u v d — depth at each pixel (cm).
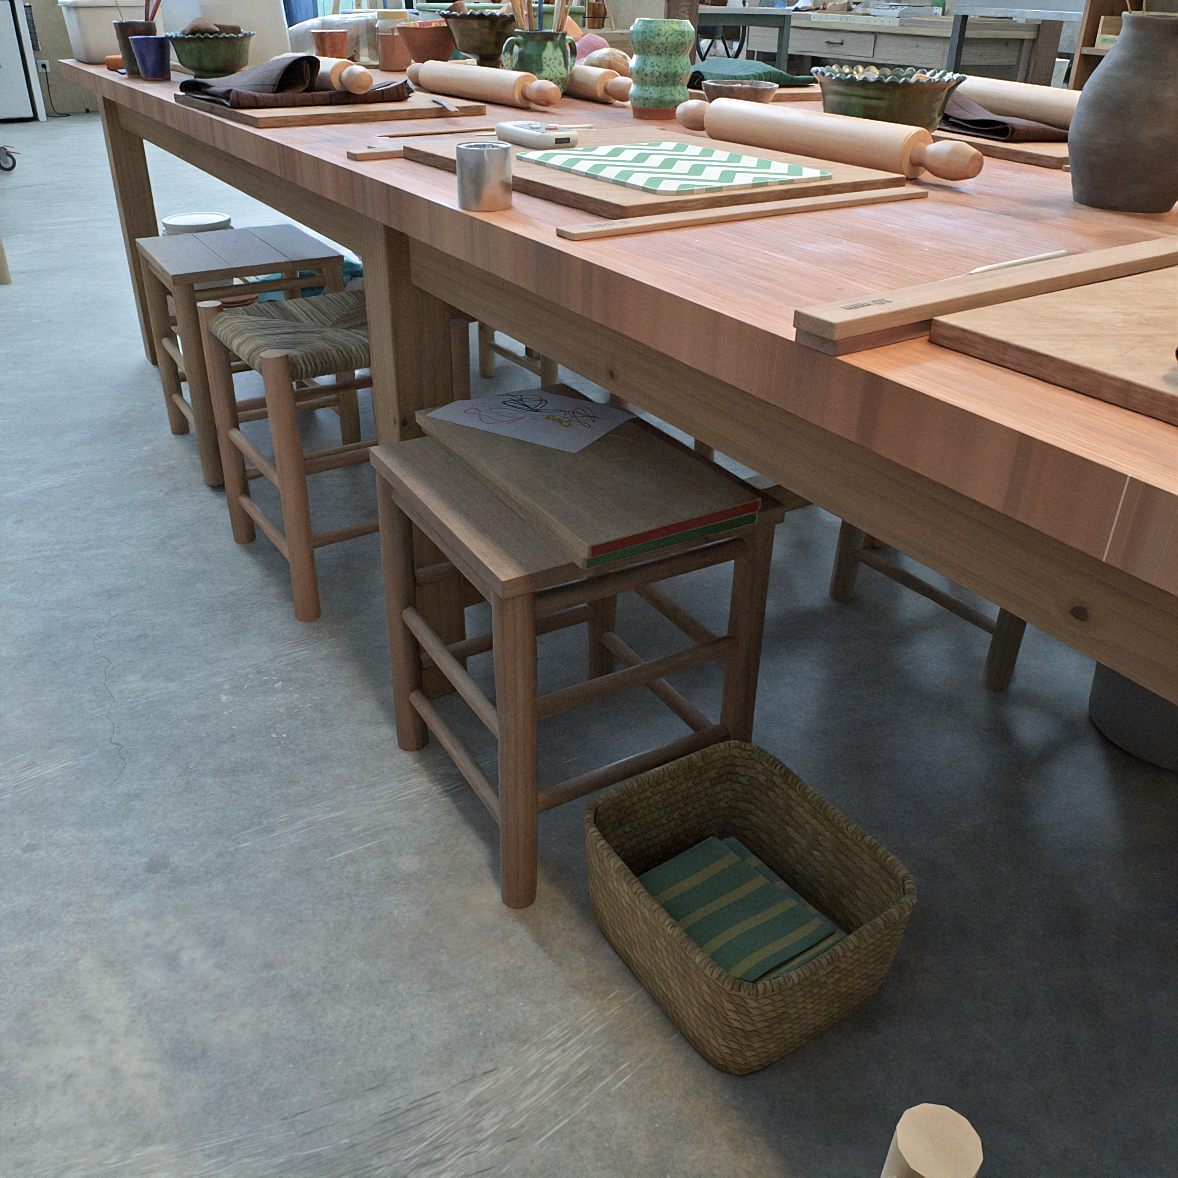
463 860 125.2
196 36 182.3
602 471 110.8
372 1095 98.3
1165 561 40.7
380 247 120.0
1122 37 89.0
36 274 365.8
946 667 162.8
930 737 147.5
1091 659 165.4
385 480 122.1
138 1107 96.4
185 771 138.0
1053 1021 106.6
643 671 113.9
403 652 134.6
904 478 64.7
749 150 110.3
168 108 162.0
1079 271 63.0
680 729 148.1
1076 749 145.6
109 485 214.6
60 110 814.7
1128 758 144.0
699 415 81.2
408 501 114.6
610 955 113.4
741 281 66.6
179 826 129.1
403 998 107.9
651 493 106.3
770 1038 97.6
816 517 207.7
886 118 113.5
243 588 179.5
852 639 169.3
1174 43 85.8
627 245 75.0
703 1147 94.5
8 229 431.6
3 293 343.5
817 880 117.0
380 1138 94.6
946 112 132.2
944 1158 48.4
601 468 111.4
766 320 58.9
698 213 83.0
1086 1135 95.7
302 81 144.3
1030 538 57.8
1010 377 51.2
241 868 123.2
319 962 111.7
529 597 99.1
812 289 65.2
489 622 171.6
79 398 258.4
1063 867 125.8
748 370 59.4
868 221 84.9
